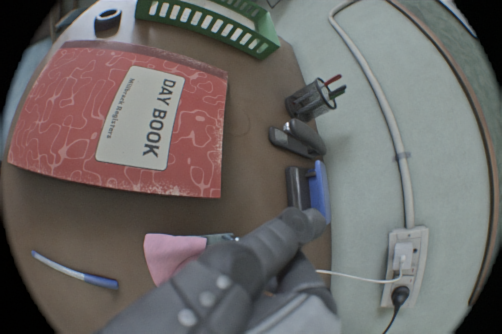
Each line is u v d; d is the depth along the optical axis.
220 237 0.186
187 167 0.161
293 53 0.493
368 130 0.302
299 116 0.370
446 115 0.133
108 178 0.106
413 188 0.207
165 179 0.143
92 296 0.064
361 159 0.316
